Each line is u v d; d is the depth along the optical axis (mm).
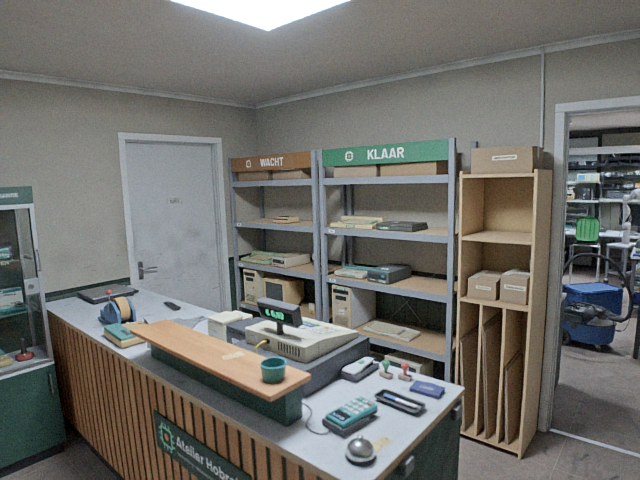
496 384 2636
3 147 2543
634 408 2849
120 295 2844
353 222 3076
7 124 2548
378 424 1296
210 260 3893
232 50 2382
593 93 2260
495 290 2433
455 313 2989
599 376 3356
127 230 3200
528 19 1977
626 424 2668
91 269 3023
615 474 2212
